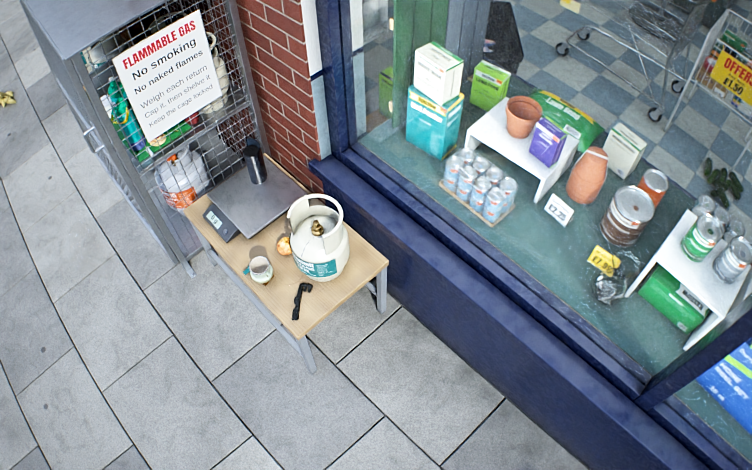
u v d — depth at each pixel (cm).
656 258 139.8
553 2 368.8
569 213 173.4
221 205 201.5
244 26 177.0
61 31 139.1
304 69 164.1
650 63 327.6
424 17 169.4
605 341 151.5
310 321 177.9
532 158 176.8
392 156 196.6
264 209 199.9
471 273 172.1
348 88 175.2
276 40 165.8
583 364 152.6
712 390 137.5
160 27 199.1
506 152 178.4
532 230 176.7
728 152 279.3
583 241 173.6
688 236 136.1
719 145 282.6
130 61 150.1
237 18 170.2
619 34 346.8
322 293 183.9
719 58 224.7
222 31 186.0
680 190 186.0
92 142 251.0
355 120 190.3
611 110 297.3
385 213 186.5
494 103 204.4
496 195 170.3
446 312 197.4
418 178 190.4
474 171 175.6
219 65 190.4
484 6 191.3
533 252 171.7
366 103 300.4
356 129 194.5
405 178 189.2
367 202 189.4
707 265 137.0
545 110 198.1
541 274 166.9
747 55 242.2
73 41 134.2
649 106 300.6
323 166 199.5
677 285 149.2
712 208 161.7
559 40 338.2
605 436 158.7
